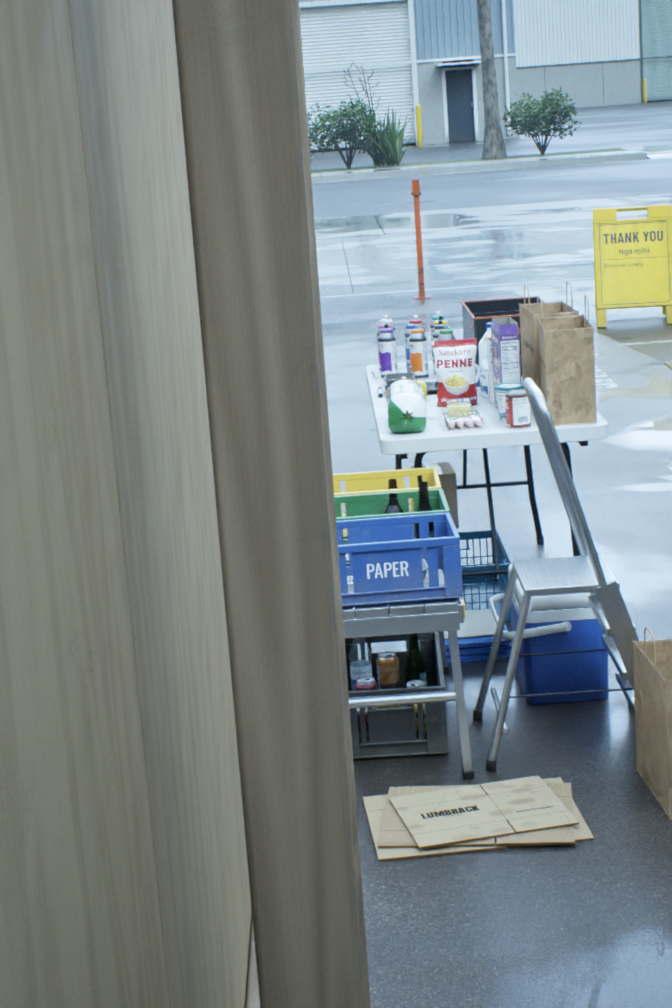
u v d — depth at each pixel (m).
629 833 4.175
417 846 4.160
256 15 0.646
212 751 1.103
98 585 0.645
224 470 0.686
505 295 14.633
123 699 0.692
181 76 0.651
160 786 0.800
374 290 15.662
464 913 3.833
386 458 8.568
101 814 0.612
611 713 4.961
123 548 0.731
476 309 6.667
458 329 12.831
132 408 0.795
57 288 0.597
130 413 0.786
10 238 0.513
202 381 1.244
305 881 0.727
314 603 0.699
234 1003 1.135
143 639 0.774
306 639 0.702
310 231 1.824
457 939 3.719
